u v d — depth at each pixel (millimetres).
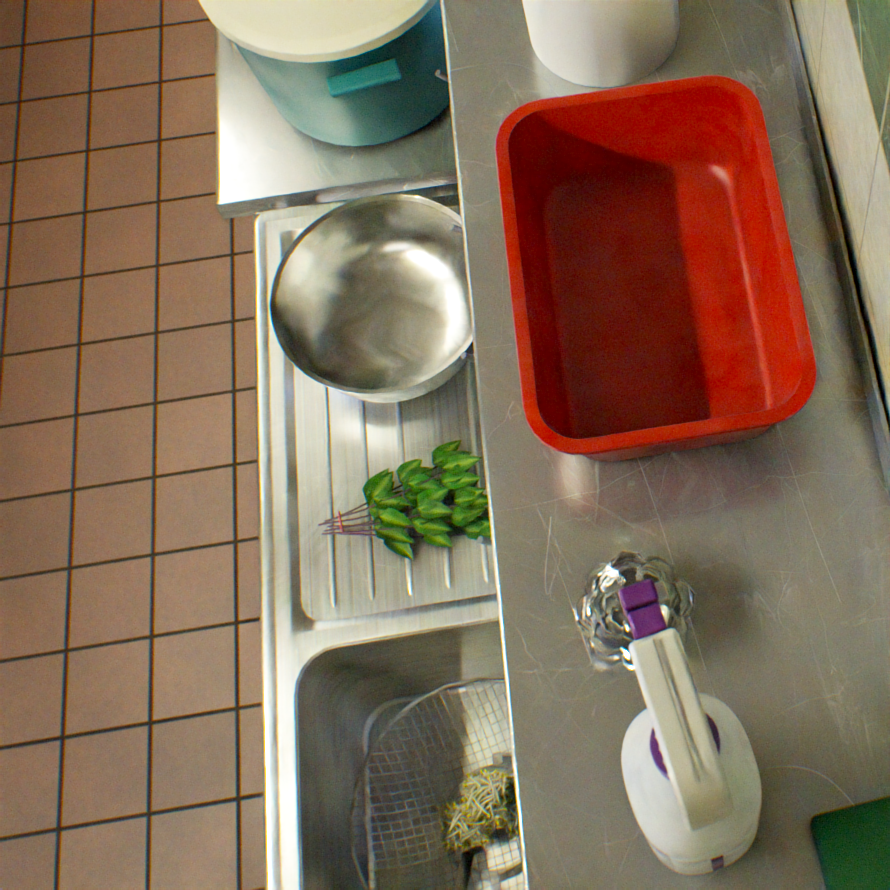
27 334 2788
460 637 1656
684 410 997
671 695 633
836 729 902
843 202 1009
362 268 1814
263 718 1574
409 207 1765
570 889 862
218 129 1922
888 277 879
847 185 981
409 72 1784
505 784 1725
